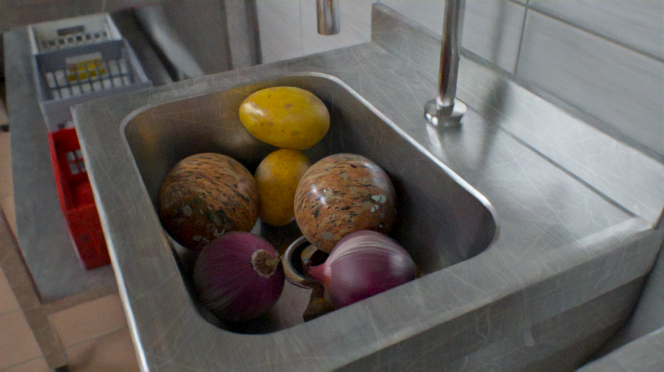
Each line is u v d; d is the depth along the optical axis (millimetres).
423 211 530
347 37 813
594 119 451
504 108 528
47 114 1581
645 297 462
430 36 604
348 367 331
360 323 350
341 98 635
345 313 357
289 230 617
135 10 2814
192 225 533
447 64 516
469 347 381
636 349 308
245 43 1155
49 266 1358
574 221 425
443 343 364
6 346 1465
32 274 1337
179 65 2119
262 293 474
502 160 494
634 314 477
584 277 403
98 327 1510
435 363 372
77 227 1273
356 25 779
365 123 597
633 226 416
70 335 1490
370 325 348
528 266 385
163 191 547
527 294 379
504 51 531
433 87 612
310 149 696
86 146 526
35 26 2232
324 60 678
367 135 598
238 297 467
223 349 337
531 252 398
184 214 532
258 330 506
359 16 764
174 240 564
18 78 2238
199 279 478
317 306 504
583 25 443
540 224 423
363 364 336
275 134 612
